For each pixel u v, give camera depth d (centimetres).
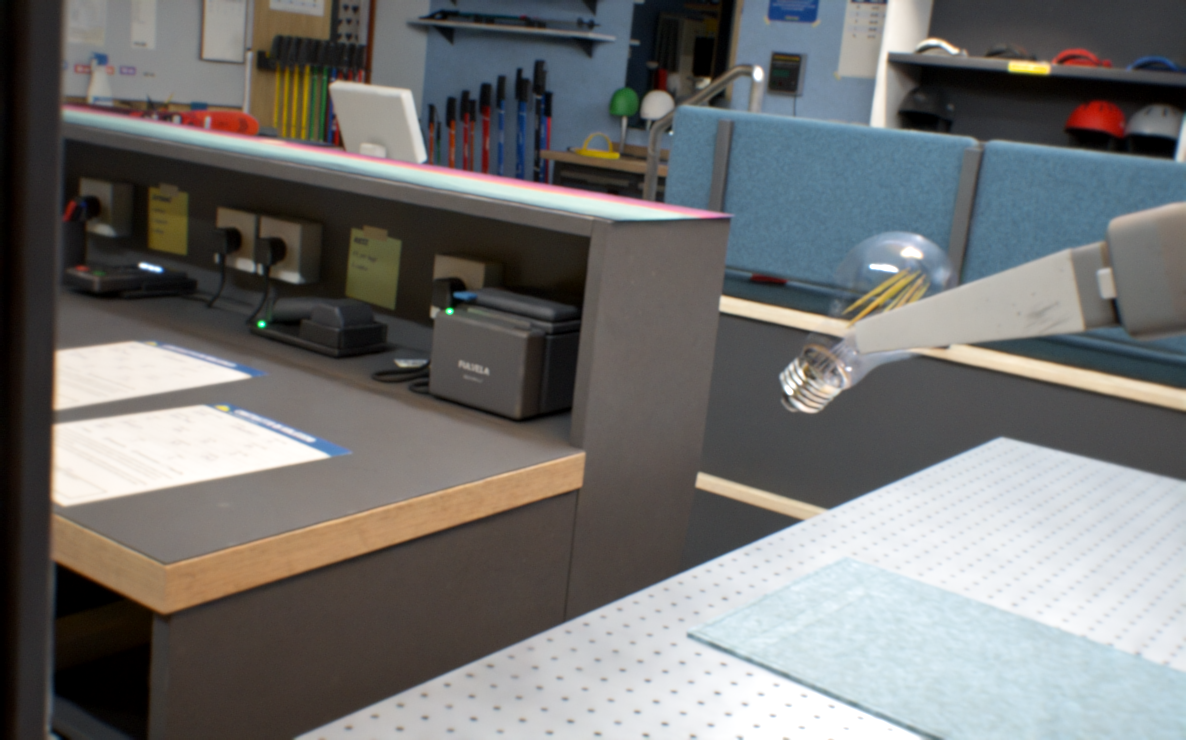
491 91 754.0
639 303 141.0
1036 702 108.0
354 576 113.4
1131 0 548.7
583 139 720.1
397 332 179.8
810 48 636.3
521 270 166.0
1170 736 104.5
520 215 139.7
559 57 723.6
